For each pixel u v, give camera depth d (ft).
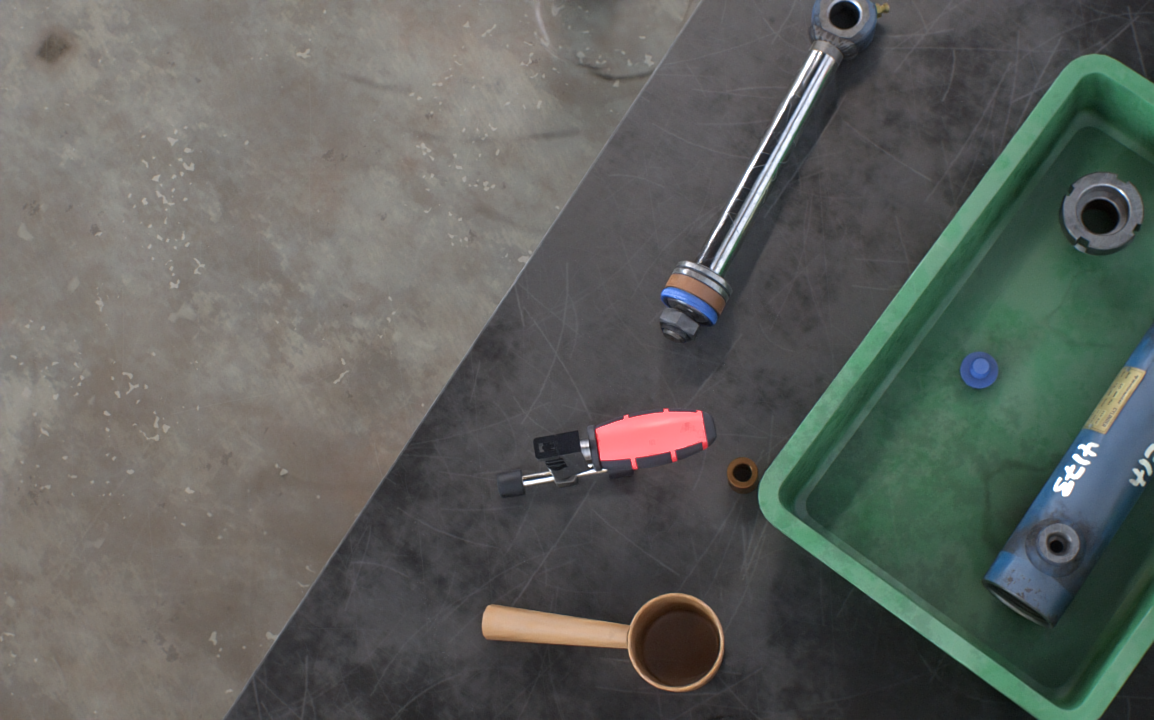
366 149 7.772
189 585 7.462
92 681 7.422
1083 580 4.096
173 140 7.869
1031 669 4.169
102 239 7.809
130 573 7.497
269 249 7.724
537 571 4.342
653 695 4.255
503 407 4.432
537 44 7.791
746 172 4.405
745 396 4.377
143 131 7.892
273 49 7.909
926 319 4.346
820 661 4.233
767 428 4.356
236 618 7.415
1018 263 4.363
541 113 7.725
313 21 7.917
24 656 7.471
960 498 4.264
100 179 7.866
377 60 7.850
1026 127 4.256
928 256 4.217
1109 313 4.317
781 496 4.180
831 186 4.462
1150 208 4.358
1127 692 4.150
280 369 7.611
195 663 7.394
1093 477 4.081
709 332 4.418
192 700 7.364
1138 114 4.303
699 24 4.582
